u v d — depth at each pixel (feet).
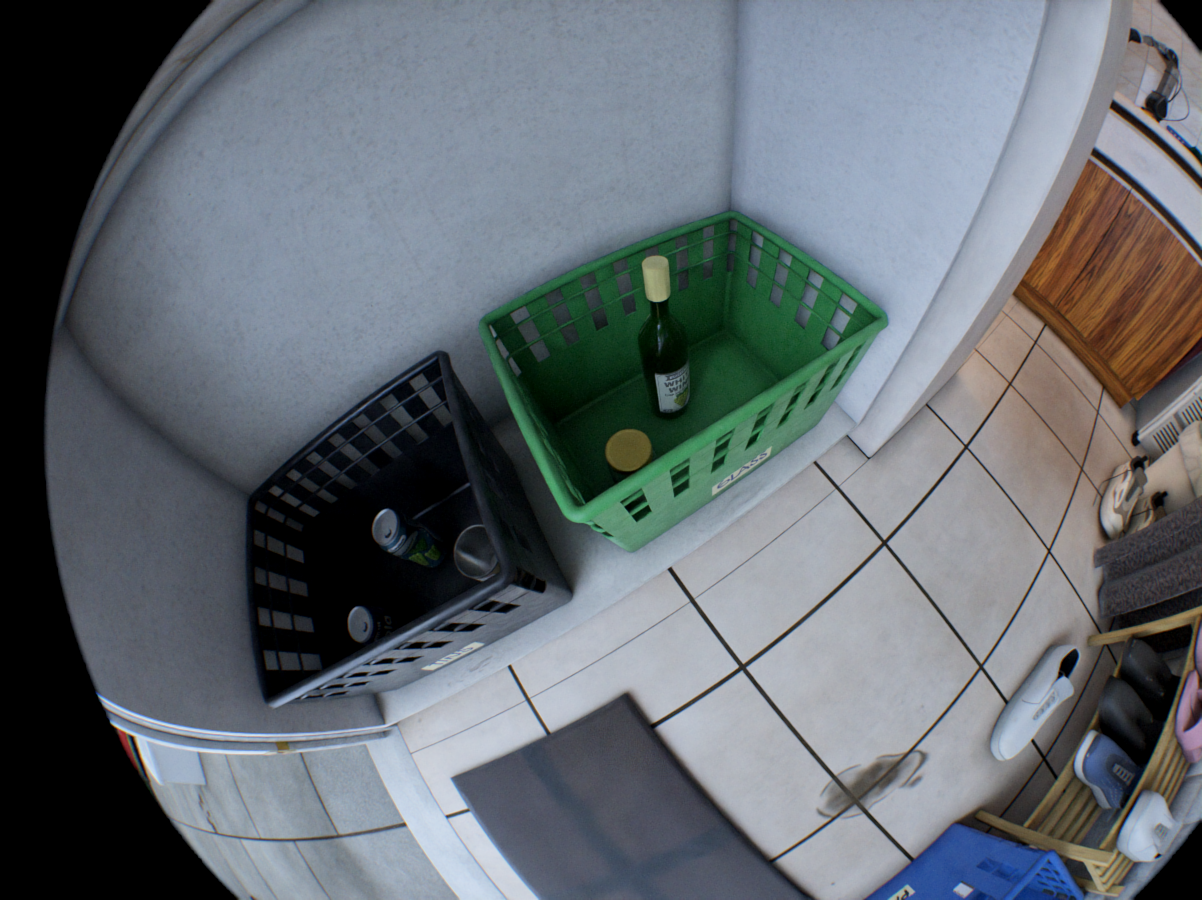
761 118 1.392
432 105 0.779
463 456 1.108
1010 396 2.552
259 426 1.032
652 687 1.693
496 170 1.140
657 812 1.294
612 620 1.878
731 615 1.881
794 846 1.161
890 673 1.643
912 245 1.213
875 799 1.258
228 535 0.870
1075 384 2.635
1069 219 2.071
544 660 1.754
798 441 2.103
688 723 1.589
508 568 0.932
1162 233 1.126
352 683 0.895
